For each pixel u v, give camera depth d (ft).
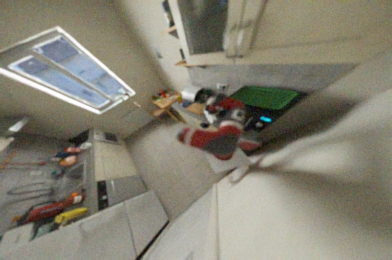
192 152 5.823
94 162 4.296
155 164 6.113
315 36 0.951
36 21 3.074
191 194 4.465
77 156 4.682
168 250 1.952
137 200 3.815
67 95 4.819
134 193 4.265
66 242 1.922
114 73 5.136
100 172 4.066
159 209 4.157
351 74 1.465
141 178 5.767
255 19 1.100
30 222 2.519
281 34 1.081
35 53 3.569
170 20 2.294
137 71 5.689
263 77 2.298
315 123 2.220
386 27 0.715
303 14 0.895
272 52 1.242
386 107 1.105
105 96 5.802
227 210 1.623
